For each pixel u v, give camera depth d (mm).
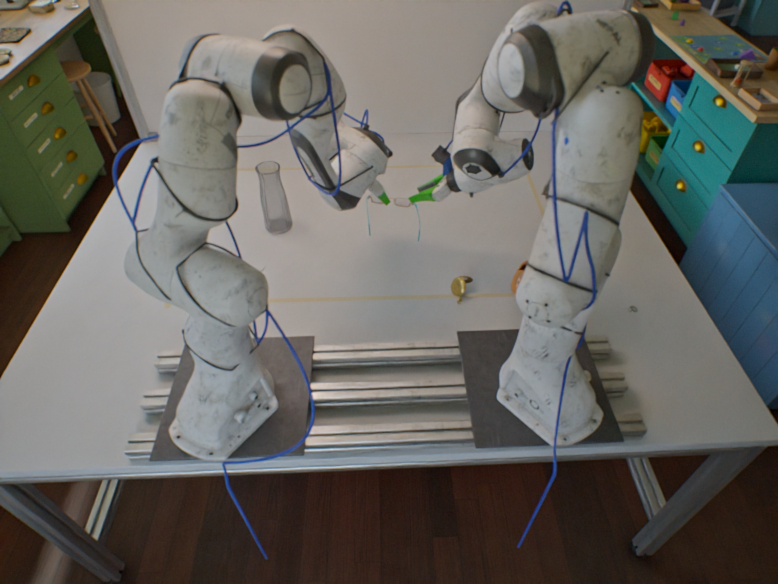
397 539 1640
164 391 1083
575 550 1618
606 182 691
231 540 1634
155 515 1688
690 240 2524
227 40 745
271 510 1702
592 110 651
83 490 1745
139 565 1580
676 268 1421
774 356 1922
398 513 1697
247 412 1009
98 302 1319
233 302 767
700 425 1078
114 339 1233
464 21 1673
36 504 1191
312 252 1460
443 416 1091
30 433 1057
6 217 2572
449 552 1613
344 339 1237
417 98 1851
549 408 981
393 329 1260
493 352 1154
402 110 1880
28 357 1194
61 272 2504
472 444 1031
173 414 1038
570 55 651
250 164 1786
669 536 1476
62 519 1269
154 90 1785
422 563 1590
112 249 1465
